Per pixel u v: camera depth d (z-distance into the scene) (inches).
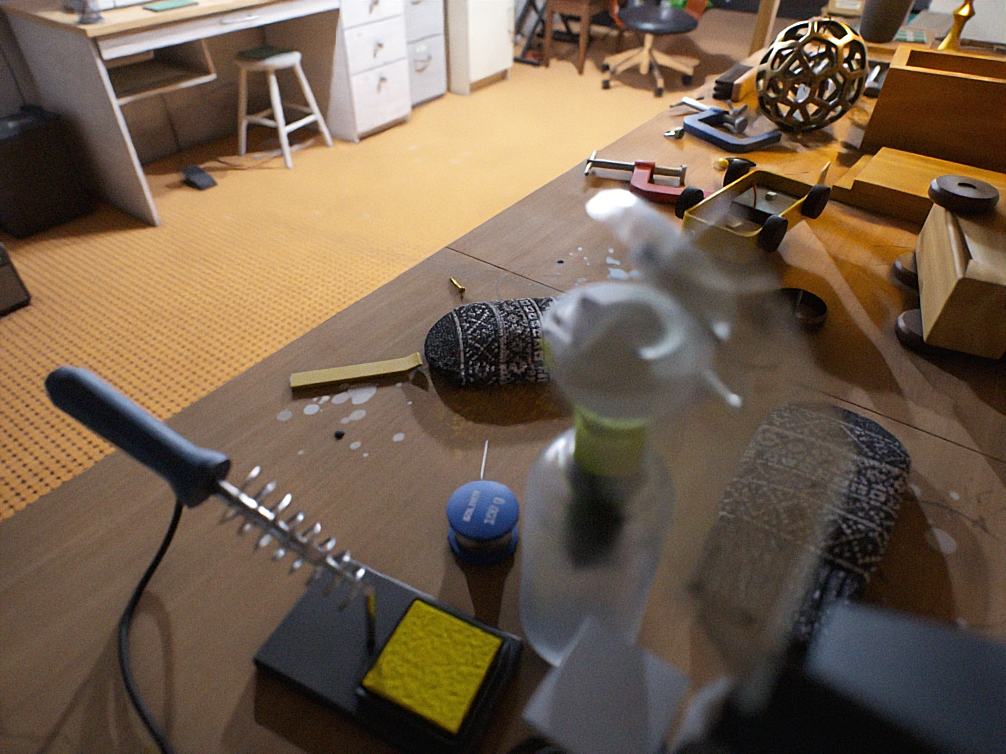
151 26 91.24
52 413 70.99
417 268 27.63
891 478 17.69
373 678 13.48
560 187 33.95
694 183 34.50
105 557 16.67
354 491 18.39
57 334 81.86
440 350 22.30
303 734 13.48
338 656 14.35
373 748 13.29
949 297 21.52
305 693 13.86
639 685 8.59
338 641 14.61
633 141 39.00
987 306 21.15
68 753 13.16
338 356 23.03
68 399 13.23
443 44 146.50
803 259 28.53
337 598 15.42
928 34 58.16
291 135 134.53
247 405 21.05
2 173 94.40
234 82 130.67
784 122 41.78
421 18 138.11
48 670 14.44
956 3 108.32
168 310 86.11
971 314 21.50
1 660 14.60
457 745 12.65
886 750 4.29
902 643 5.66
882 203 31.75
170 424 20.36
